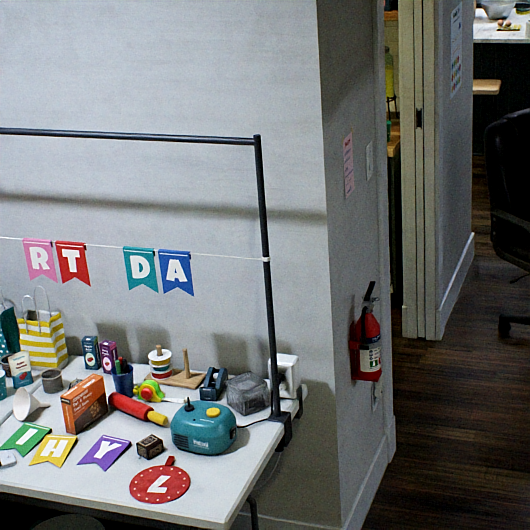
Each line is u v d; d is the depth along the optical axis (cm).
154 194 352.9
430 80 477.5
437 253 511.7
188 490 310.7
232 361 369.9
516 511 406.5
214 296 361.3
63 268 346.3
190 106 334.8
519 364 504.3
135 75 337.1
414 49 474.1
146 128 343.6
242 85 325.6
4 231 381.4
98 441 335.2
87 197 362.8
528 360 507.0
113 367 359.7
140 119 343.0
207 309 364.5
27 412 354.8
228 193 342.9
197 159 341.8
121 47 334.7
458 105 540.6
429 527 401.8
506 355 512.8
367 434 409.5
